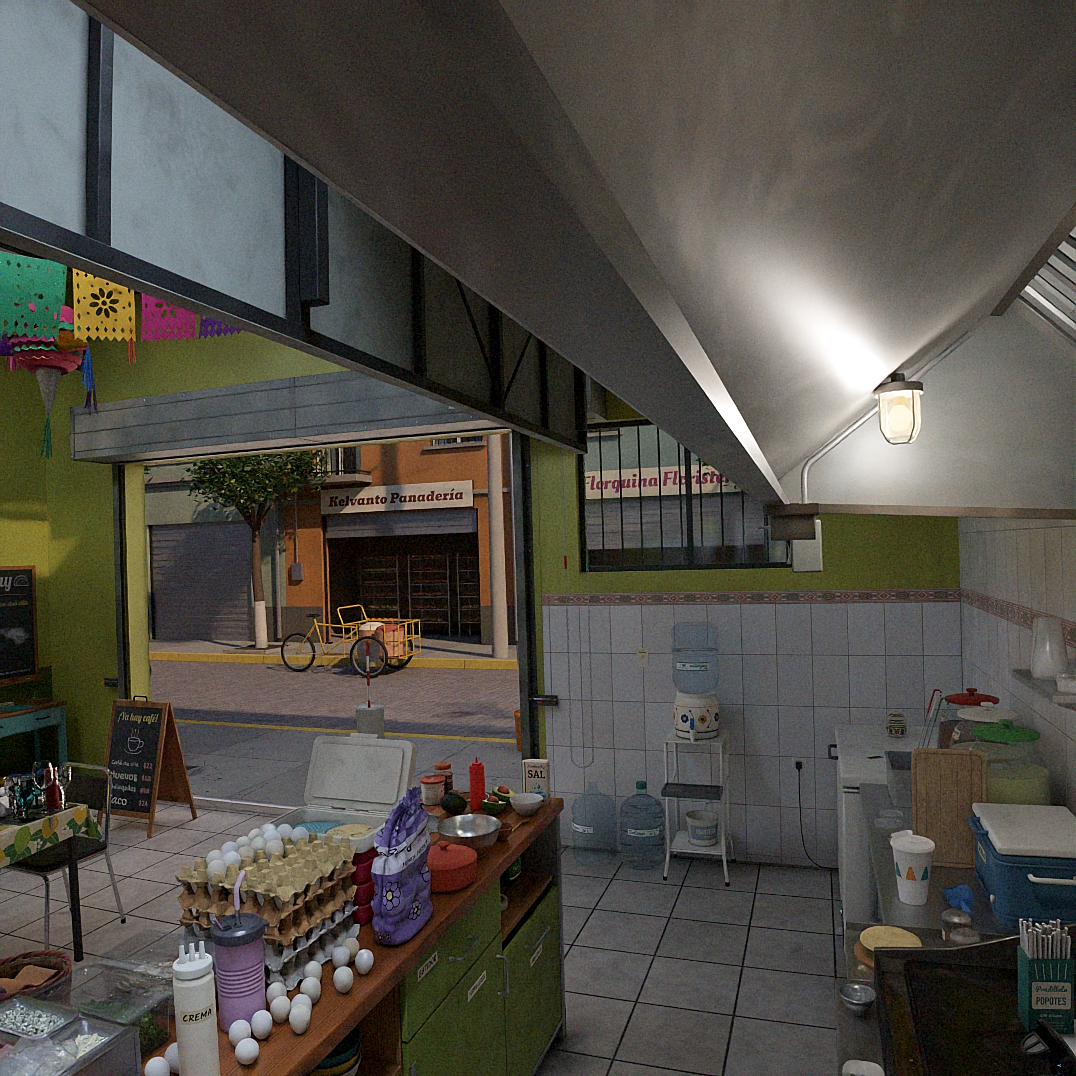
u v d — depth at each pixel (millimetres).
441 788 2987
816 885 4303
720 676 4741
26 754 6278
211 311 1184
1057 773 2591
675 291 522
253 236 1312
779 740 4629
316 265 1364
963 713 2847
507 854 2465
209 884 1775
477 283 242
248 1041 1426
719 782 4742
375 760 2242
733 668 4716
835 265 698
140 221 1081
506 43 150
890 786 3174
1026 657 2967
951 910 1957
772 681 4642
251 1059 1415
